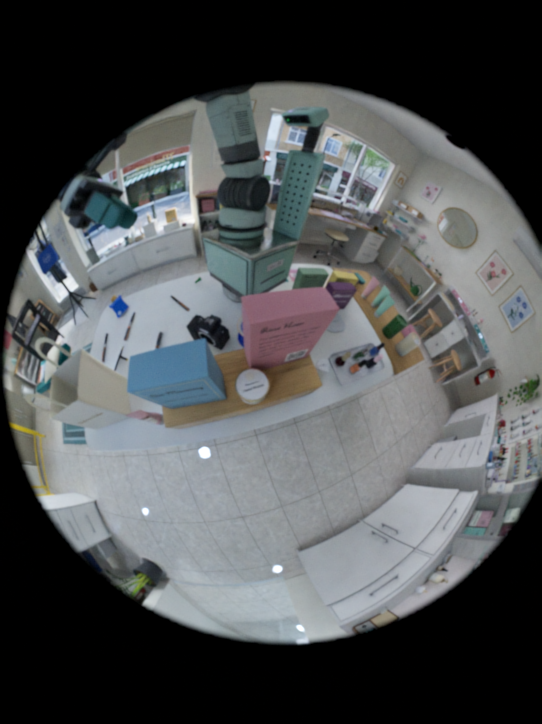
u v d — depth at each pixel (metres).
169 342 0.452
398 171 0.837
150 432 0.330
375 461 1.103
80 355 0.177
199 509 0.728
